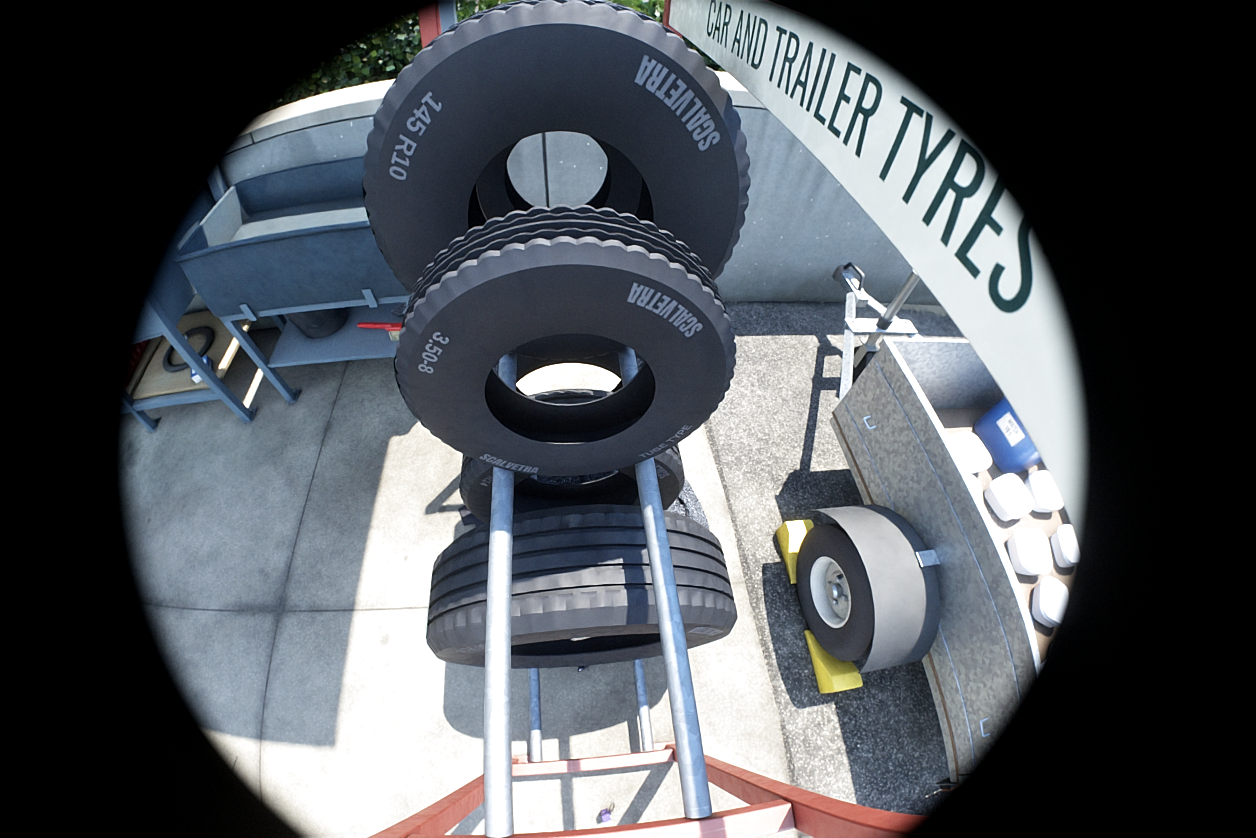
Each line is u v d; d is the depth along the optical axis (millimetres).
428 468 1636
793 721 1210
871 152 263
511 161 1535
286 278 1266
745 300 2226
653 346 429
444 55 363
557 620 643
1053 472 164
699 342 426
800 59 318
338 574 1401
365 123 1336
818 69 298
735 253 1975
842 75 271
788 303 2246
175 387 1553
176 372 1599
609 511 738
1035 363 171
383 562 1433
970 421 1463
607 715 1213
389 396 1819
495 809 409
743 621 1369
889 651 994
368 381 1861
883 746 1163
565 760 1046
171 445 1649
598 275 351
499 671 486
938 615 985
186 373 1595
